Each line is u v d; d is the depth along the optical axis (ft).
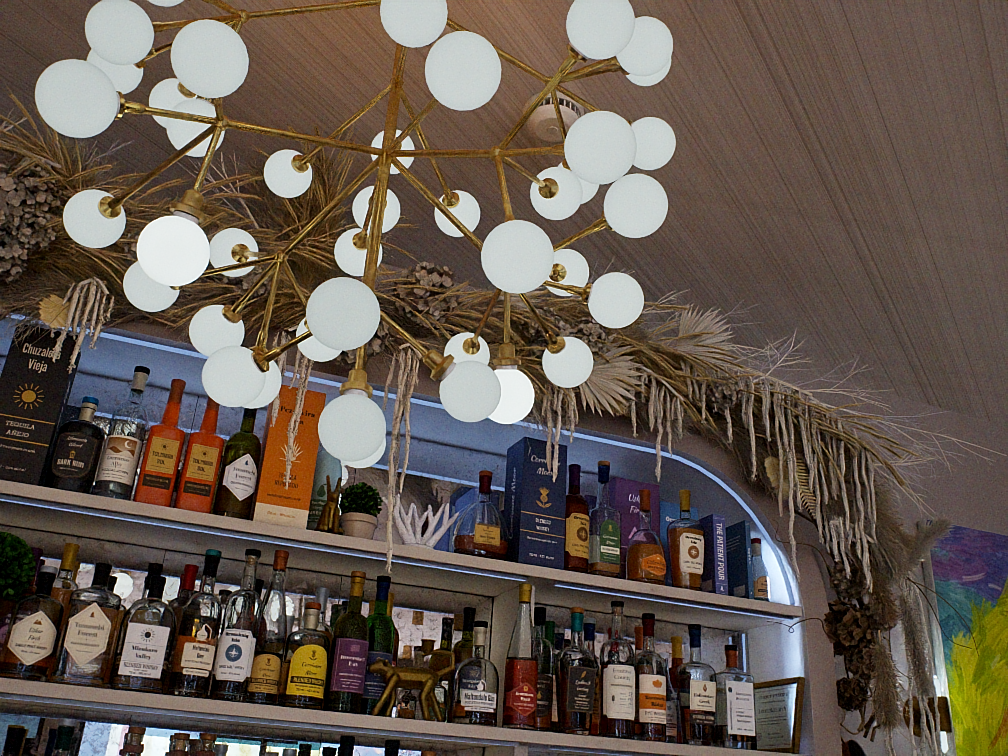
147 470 6.362
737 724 7.350
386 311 7.132
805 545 8.215
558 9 5.895
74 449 6.204
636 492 8.320
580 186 5.054
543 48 6.206
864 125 6.696
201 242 3.786
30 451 6.091
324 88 6.674
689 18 5.899
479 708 6.589
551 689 7.255
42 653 5.698
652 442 8.000
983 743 9.198
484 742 6.547
